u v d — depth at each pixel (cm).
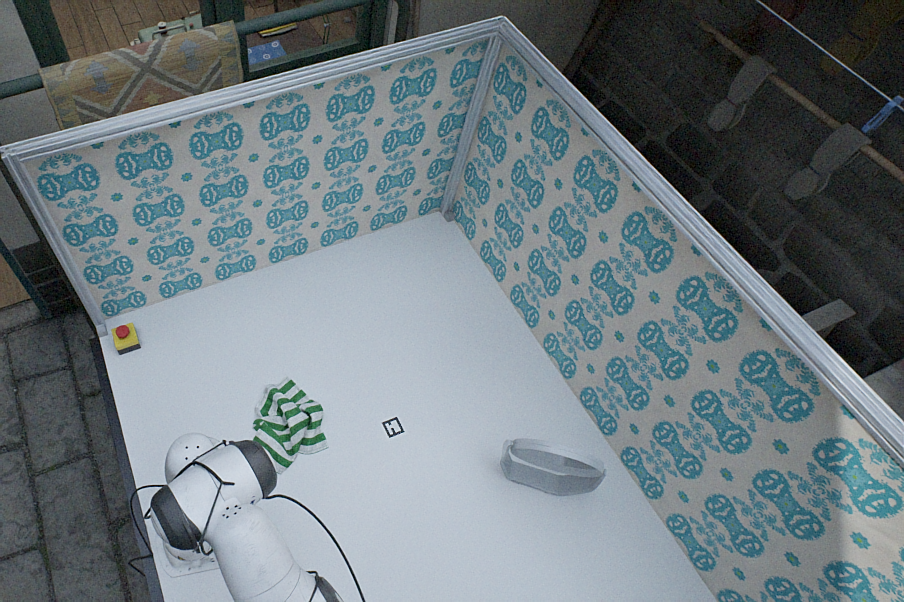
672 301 135.0
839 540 114.9
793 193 202.7
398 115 173.2
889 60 187.8
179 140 150.7
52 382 284.0
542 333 187.5
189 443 109.6
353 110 164.9
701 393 135.4
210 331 194.3
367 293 201.6
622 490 166.2
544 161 161.2
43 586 237.1
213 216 177.4
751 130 235.0
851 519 111.3
